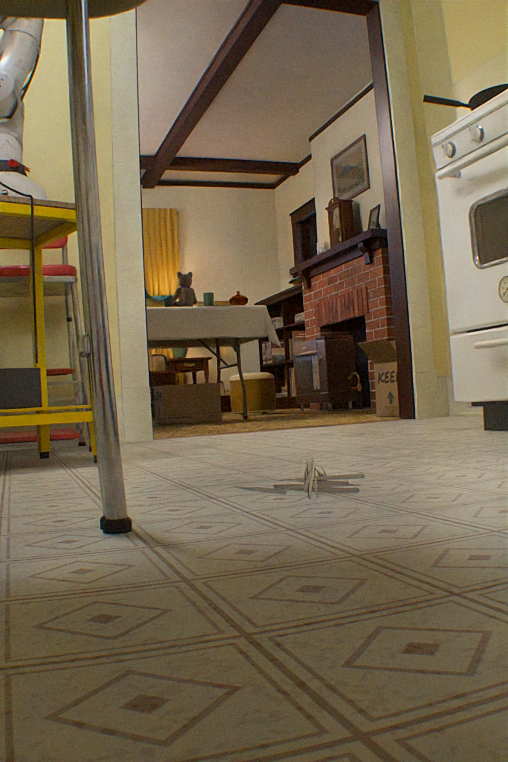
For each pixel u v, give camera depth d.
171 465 1.642
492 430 2.101
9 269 2.276
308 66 5.253
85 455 2.140
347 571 0.563
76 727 0.299
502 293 1.886
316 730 0.288
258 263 8.203
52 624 0.457
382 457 1.514
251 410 5.944
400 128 3.299
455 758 0.252
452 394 3.263
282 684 0.342
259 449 1.990
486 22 2.857
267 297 8.216
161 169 7.187
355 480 1.152
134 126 2.871
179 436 2.992
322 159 6.508
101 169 2.835
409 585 0.507
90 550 0.704
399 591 0.494
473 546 0.613
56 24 2.799
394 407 3.652
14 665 0.379
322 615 0.452
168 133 6.430
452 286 2.107
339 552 0.635
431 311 3.314
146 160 7.046
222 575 0.577
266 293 8.214
